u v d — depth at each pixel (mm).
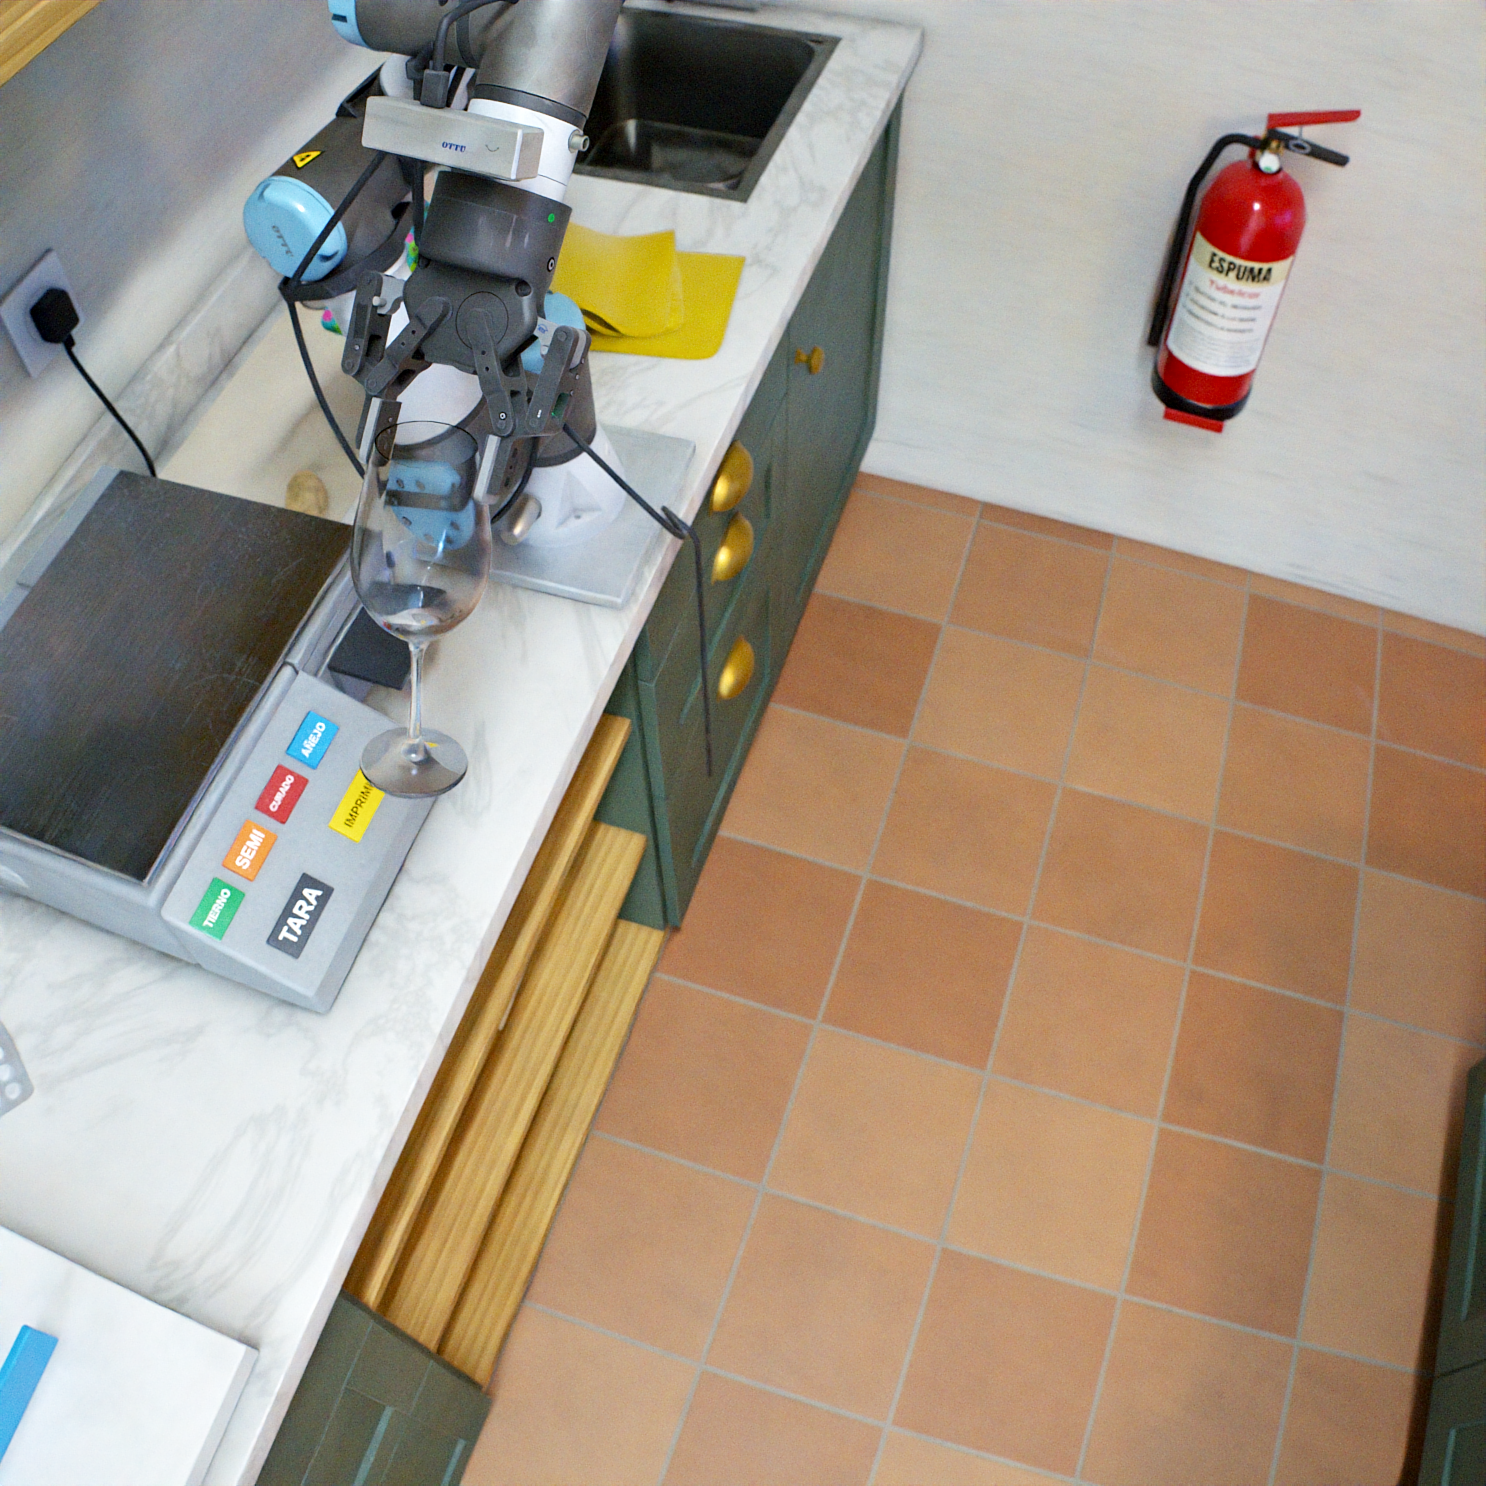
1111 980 1948
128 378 1264
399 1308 1349
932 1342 1677
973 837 2083
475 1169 1431
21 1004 993
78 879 924
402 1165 1186
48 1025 984
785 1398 1643
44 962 1013
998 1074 1876
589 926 1589
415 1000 995
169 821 929
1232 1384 1628
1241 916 1997
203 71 1221
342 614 1072
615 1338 1689
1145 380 2115
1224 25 1595
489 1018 1263
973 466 2402
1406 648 2266
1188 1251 1728
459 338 716
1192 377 1879
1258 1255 1719
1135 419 2187
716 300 1412
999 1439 1606
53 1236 894
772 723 2205
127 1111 947
